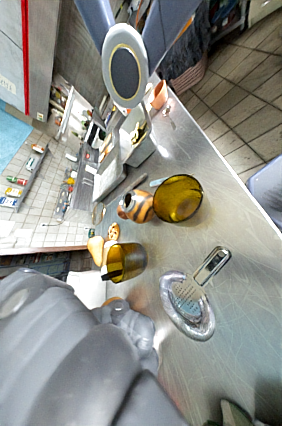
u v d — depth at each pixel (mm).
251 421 100
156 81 506
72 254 3847
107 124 2311
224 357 122
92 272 341
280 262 110
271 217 502
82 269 2754
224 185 164
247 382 107
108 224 429
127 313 53
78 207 1542
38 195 1730
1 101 1777
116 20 1571
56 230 1729
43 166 1964
